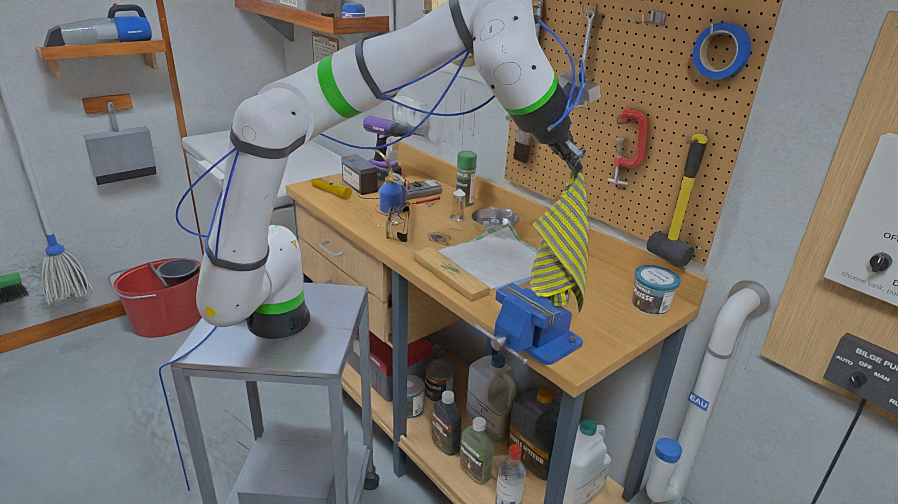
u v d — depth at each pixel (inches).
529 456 73.64
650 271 57.28
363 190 79.04
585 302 58.15
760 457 58.29
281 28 105.91
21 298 100.01
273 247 52.26
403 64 41.83
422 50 41.05
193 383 96.51
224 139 104.80
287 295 54.85
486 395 77.25
